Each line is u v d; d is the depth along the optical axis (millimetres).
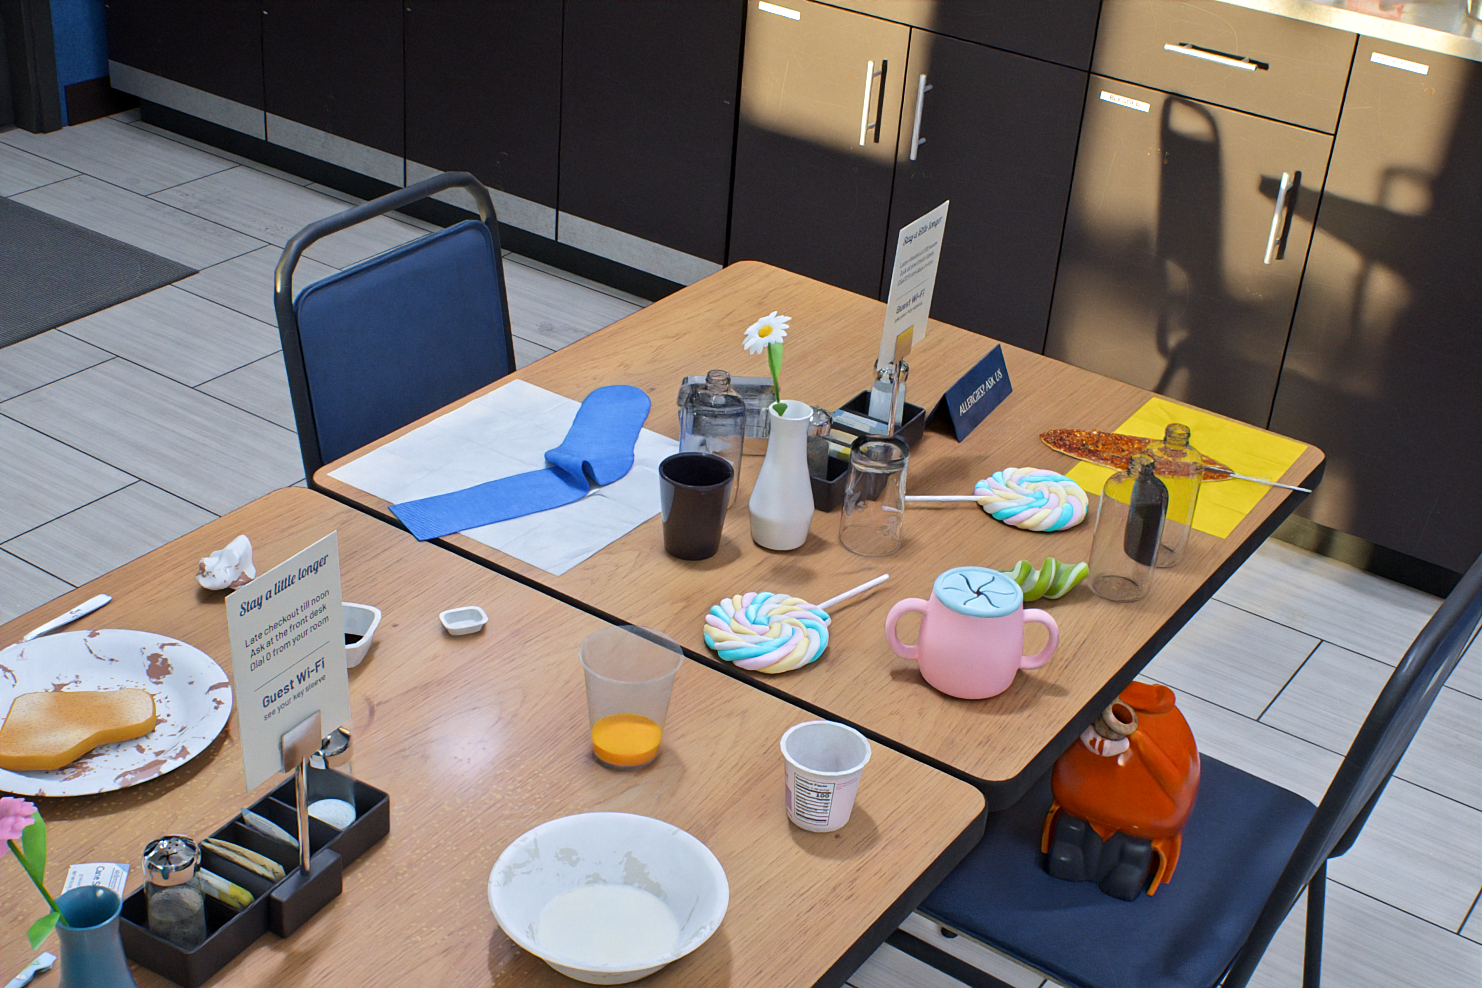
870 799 1522
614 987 1323
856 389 2146
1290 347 3230
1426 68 2939
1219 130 3155
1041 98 3306
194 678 1560
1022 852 1941
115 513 3233
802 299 2346
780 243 3718
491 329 2383
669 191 3913
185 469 3376
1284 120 3090
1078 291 3407
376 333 2212
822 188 3618
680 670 1653
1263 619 3243
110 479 3326
